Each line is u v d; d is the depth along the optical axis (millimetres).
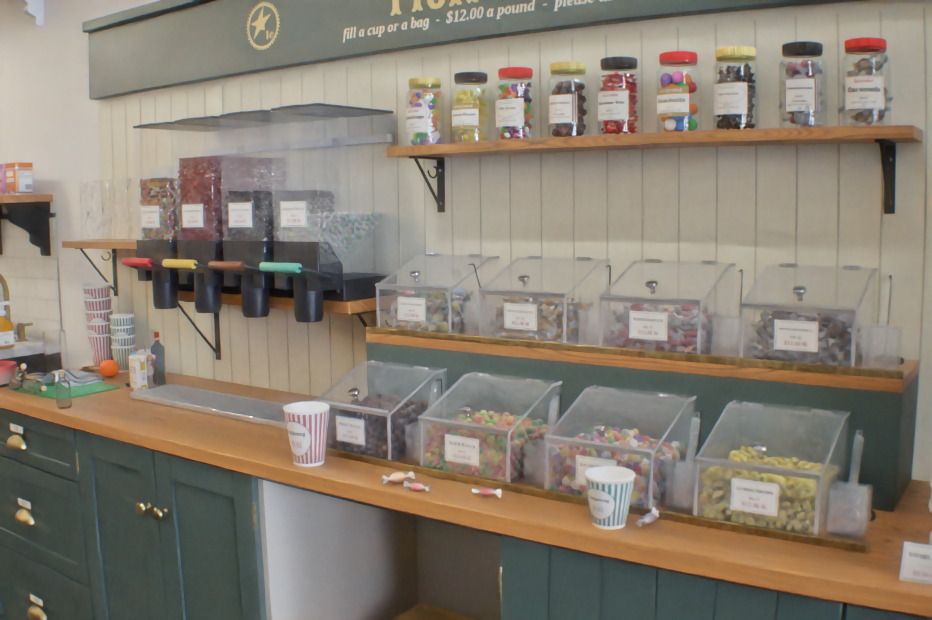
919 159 1545
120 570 2213
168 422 2166
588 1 1848
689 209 1811
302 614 1985
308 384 2477
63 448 2306
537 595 1483
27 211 3129
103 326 2870
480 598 2222
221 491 1924
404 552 2280
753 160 1725
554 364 1788
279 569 1920
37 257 3278
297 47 2329
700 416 1547
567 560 1443
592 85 1904
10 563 2563
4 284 3282
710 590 1305
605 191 1914
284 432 2070
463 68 2086
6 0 3295
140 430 2085
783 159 1690
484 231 2099
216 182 2236
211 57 2525
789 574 1223
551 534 1444
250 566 1897
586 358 1746
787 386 1526
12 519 2532
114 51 2791
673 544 1347
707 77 1759
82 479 2252
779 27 1665
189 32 2571
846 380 1466
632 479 1415
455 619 2080
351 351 2373
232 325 2633
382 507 1686
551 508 1529
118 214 2910
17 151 3318
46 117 3176
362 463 1816
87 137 3029
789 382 1523
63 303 3215
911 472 1602
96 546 2252
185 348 2772
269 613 1910
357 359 2364
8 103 3333
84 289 2849
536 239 2022
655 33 1811
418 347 1980
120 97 2850
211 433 2061
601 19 1837
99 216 3027
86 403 2376
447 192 2147
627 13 1803
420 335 1971
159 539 2081
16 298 3403
